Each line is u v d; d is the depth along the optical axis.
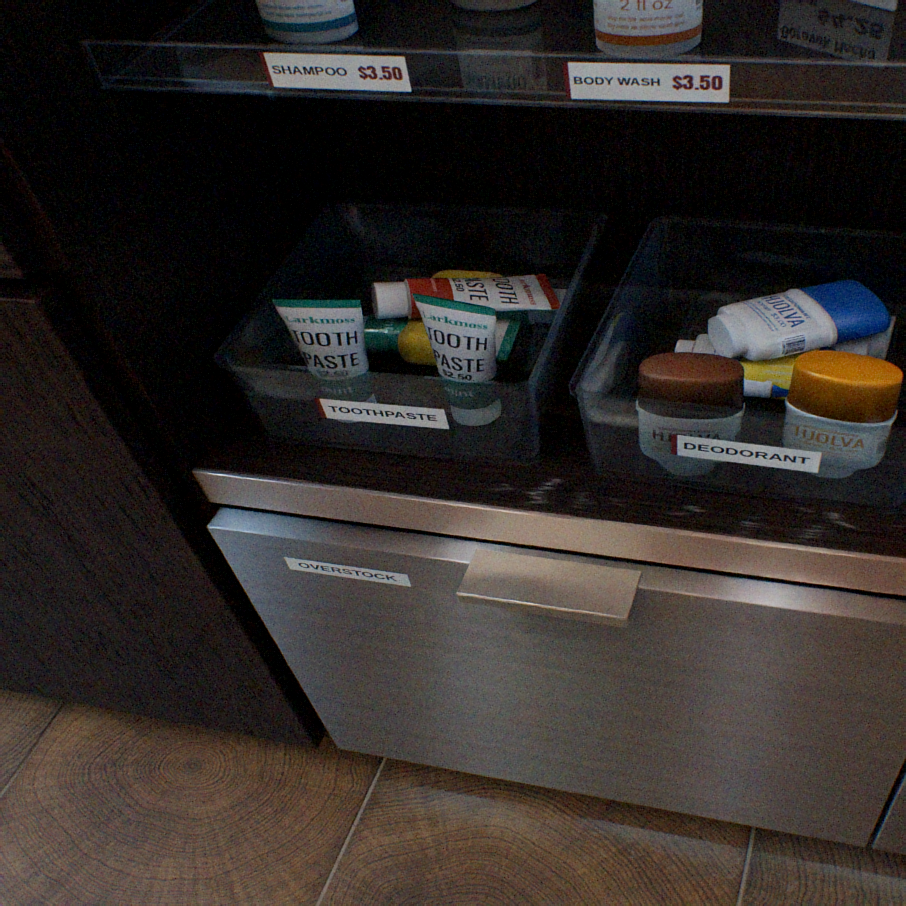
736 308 0.661
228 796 1.077
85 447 0.651
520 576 0.649
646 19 0.481
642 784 0.886
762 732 0.756
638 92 0.468
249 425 0.708
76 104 0.527
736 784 0.840
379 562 0.688
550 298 0.719
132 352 0.604
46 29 0.500
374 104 0.709
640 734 0.807
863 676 0.660
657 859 0.994
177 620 0.829
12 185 0.509
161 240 0.610
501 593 0.641
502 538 0.659
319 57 0.492
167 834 1.053
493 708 0.832
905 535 0.596
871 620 0.609
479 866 1.004
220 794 1.079
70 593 0.835
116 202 0.568
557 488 0.644
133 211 0.582
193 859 1.033
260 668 0.867
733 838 1.002
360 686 0.859
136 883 1.021
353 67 0.492
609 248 0.761
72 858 1.044
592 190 0.724
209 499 0.705
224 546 0.720
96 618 0.863
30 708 1.172
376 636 0.777
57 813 1.080
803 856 0.985
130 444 0.640
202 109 0.624
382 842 1.029
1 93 0.482
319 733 0.987
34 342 0.574
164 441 0.660
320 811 1.057
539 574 0.649
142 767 1.109
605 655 0.718
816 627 0.628
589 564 0.651
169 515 0.696
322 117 0.728
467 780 1.067
